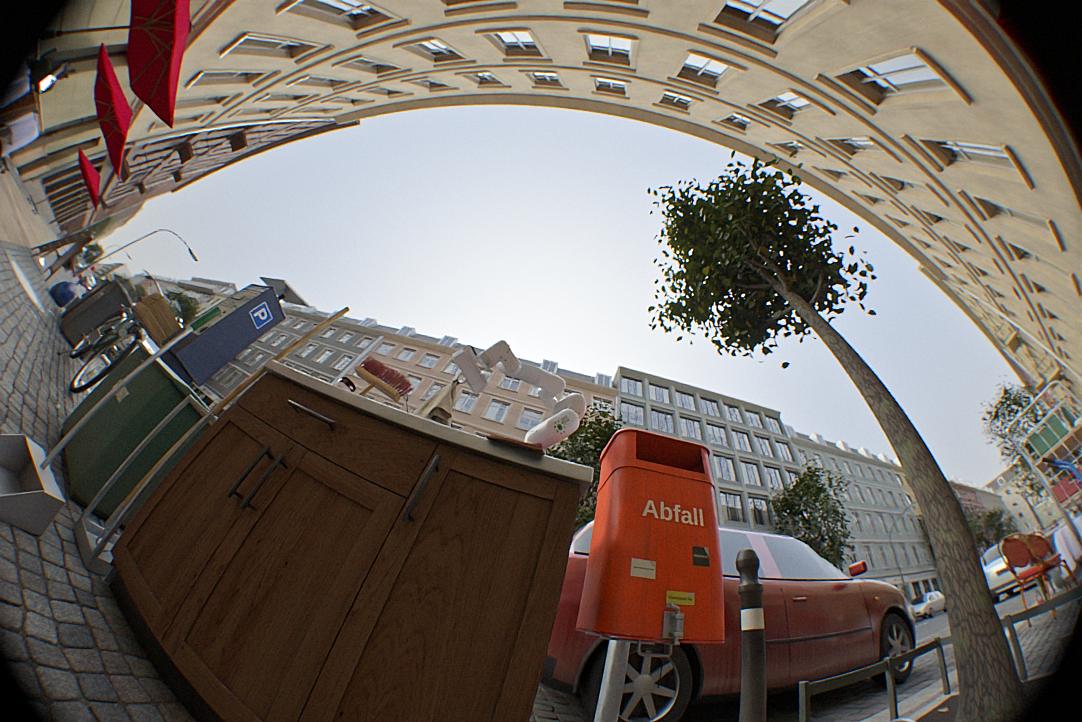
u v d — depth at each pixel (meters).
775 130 5.261
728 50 2.554
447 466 0.602
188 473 0.422
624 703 0.852
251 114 5.800
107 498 0.301
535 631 0.375
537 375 1.199
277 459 0.488
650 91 6.143
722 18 1.875
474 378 1.085
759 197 1.999
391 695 0.261
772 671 0.808
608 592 0.591
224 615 0.254
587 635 1.086
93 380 0.565
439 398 0.930
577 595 1.268
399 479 0.560
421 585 0.414
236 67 2.370
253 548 0.370
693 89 4.952
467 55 4.975
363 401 0.680
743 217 2.167
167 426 0.560
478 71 6.306
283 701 0.191
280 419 0.609
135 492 0.325
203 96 2.732
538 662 0.335
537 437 0.992
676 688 0.851
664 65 4.110
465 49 4.572
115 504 0.328
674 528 0.710
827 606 1.018
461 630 0.367
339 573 0.389
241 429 0.563
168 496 0.359
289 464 0.525
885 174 3.380
